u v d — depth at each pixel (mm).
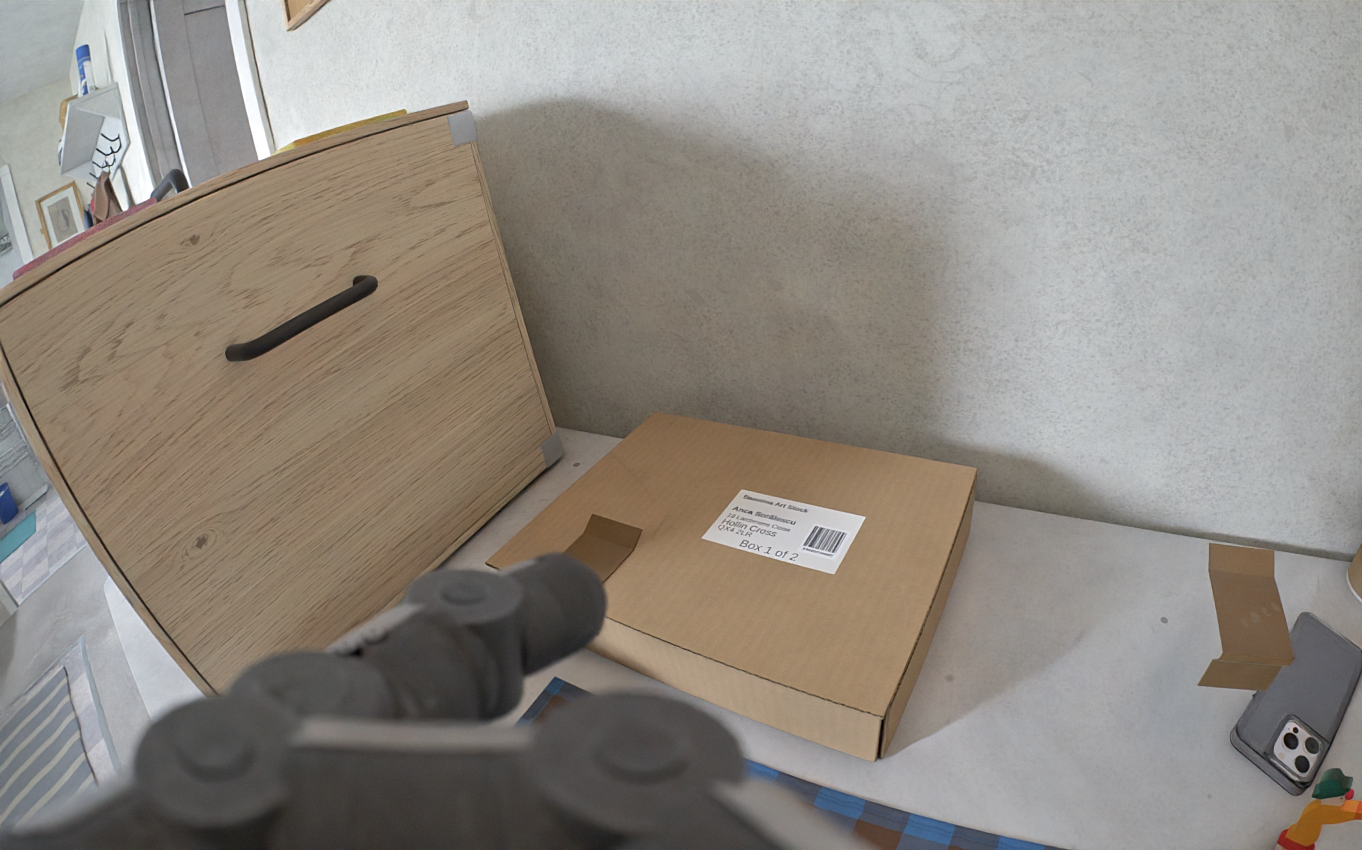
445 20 525
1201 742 262
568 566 103
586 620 99
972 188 394
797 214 477
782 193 473
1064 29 296
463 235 512
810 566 390
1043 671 347
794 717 339
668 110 479
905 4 342
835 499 443
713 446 531
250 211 334
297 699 52
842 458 485
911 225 434
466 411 548
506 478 605
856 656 323
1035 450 473
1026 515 476
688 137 485
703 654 343
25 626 1612
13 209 1525
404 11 541
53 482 230
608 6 445
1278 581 333
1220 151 278
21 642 1513
